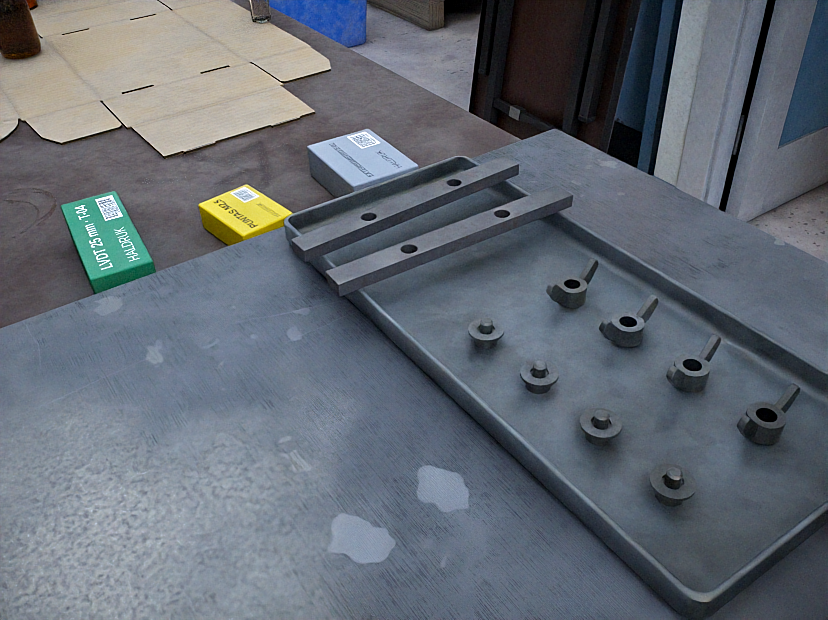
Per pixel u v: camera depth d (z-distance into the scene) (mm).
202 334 418
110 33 995
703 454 335
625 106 2170
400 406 369
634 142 2462
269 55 911
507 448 340
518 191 495
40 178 696
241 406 373
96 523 323
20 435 364
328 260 440
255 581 298
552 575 295
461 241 440
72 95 837
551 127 2167
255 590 295
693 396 363
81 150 737
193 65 894
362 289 439
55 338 420
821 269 442
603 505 316
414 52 3165
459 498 326
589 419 342
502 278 442
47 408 377
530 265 451
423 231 484
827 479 322
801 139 2005
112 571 304
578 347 393
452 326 410
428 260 434
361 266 420
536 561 300
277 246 483
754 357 381
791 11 1704
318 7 3054
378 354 399
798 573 292
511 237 475
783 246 462
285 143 732
